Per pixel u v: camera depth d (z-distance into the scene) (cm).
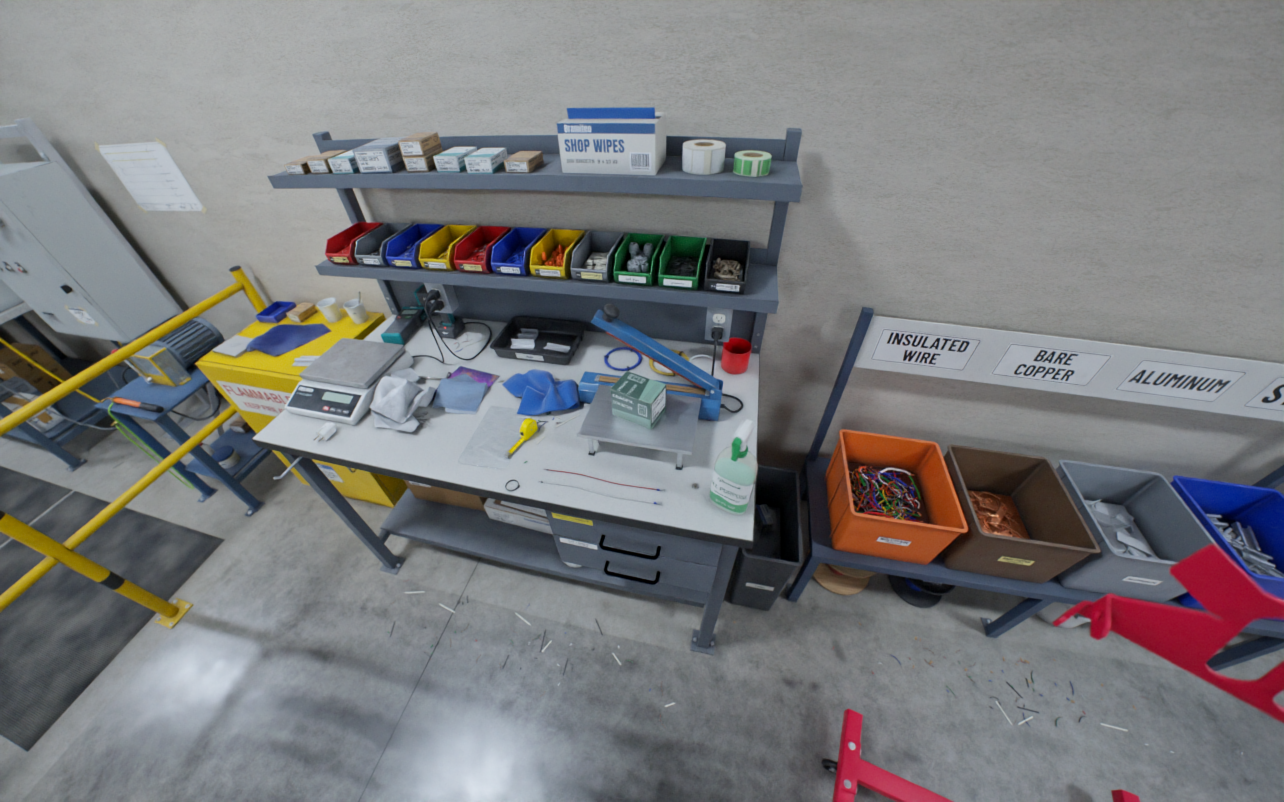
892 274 126.4
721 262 120.0
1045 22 82.4
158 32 124.7
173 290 214.1
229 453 202.3
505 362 148.5
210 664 157.8
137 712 145.2
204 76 131.7
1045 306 120.9
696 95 107.7
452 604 175.5
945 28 87.3
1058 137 94.5
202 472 203.0
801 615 167.9
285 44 119.9
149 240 192.1
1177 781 121.5
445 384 135.6
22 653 159.0
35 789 127.5
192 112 141.6
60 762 133.3
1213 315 110.1
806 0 90.0
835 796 118.6
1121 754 127.8
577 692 150.8
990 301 124.2
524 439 120.7
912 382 149.7
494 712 146.5
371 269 133.3
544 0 100.7
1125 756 127.4
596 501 105.7
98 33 128.6
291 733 141.4
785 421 176.4
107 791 128.0
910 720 139.6
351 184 114.1
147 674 154.8
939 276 123.2
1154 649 67.8
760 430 183.1
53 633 165.2
